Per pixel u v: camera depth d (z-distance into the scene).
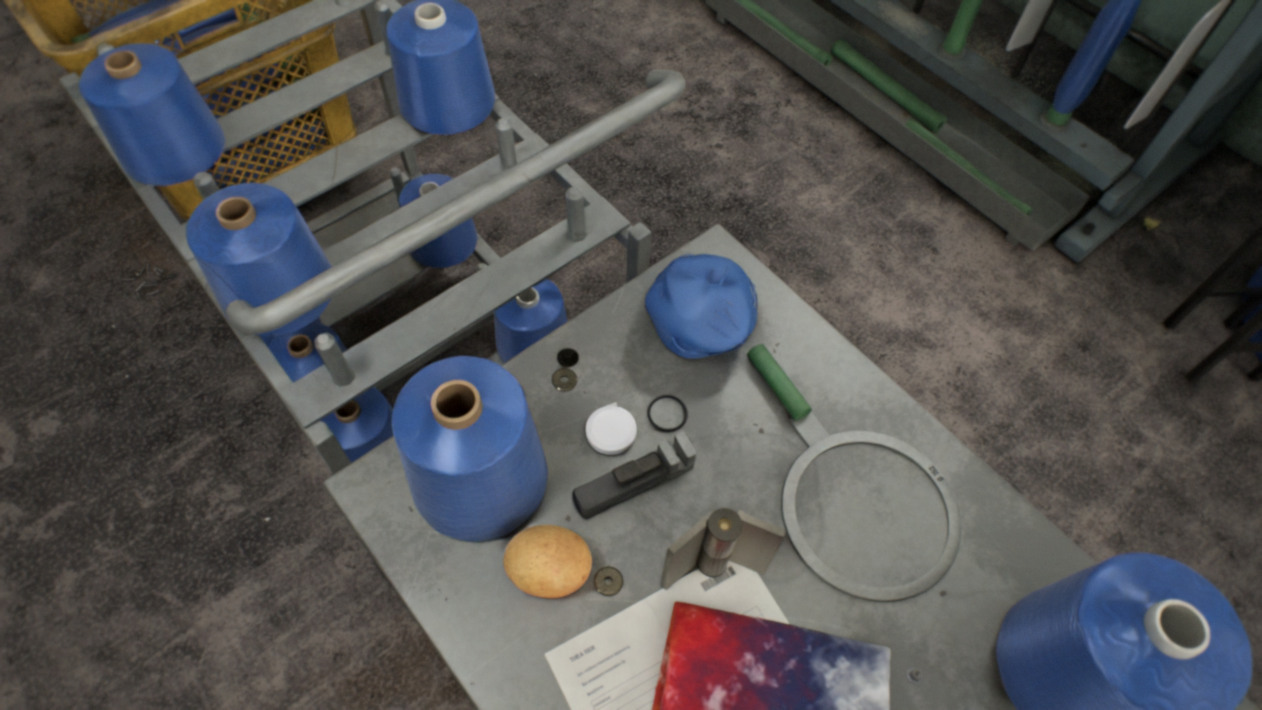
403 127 1.298
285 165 1.892
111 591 1.580
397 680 1.510
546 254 1.178
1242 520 1.701
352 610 1.571
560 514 0.837
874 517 0.842
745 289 0.891
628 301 0.970
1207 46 2.150
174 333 1.872
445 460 0.699
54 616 1.554
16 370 1.816
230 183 1.821
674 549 0.709
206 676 1.506
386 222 1.201
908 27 2.093
